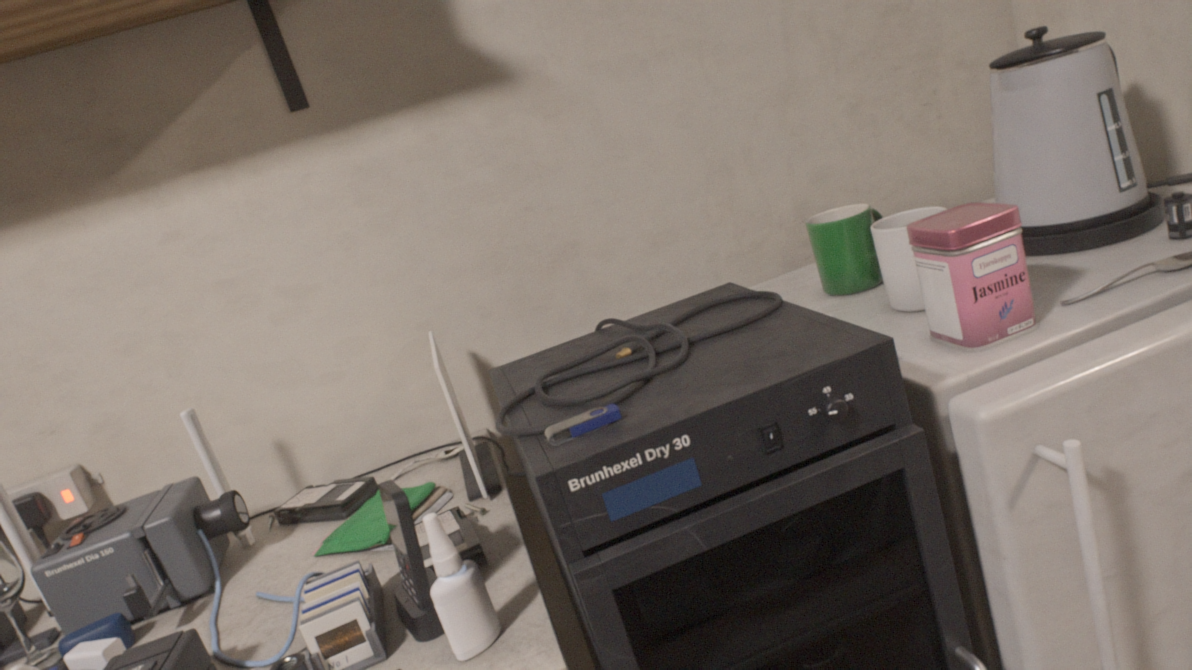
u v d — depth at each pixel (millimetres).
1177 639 747
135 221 1033
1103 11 1114
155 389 1075
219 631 837
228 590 924
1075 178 915
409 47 1070
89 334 1044
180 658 690
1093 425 680
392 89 1075
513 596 731
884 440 657
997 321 749
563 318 1186
